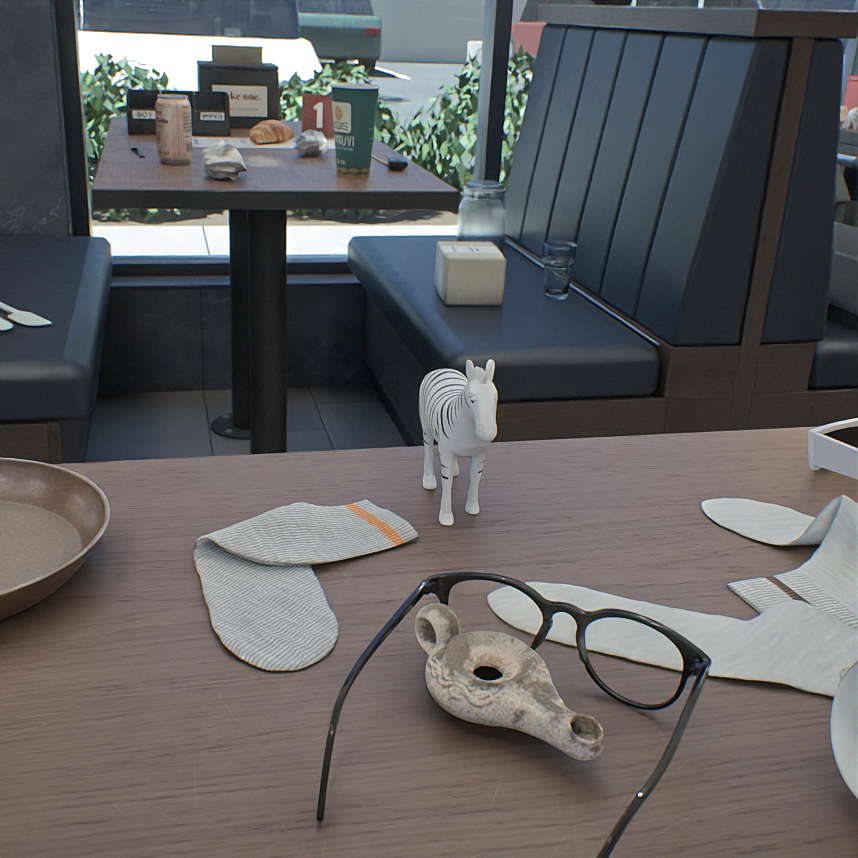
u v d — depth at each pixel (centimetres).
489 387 59.6
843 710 44.1
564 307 230.6
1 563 57.8
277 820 41.3
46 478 64.5
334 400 302.8
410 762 44.8
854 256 220.9
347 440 275.3
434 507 67.6
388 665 51.2
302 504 64.3
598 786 43.9
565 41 270.5
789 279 204.5
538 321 219.4
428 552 62.0
